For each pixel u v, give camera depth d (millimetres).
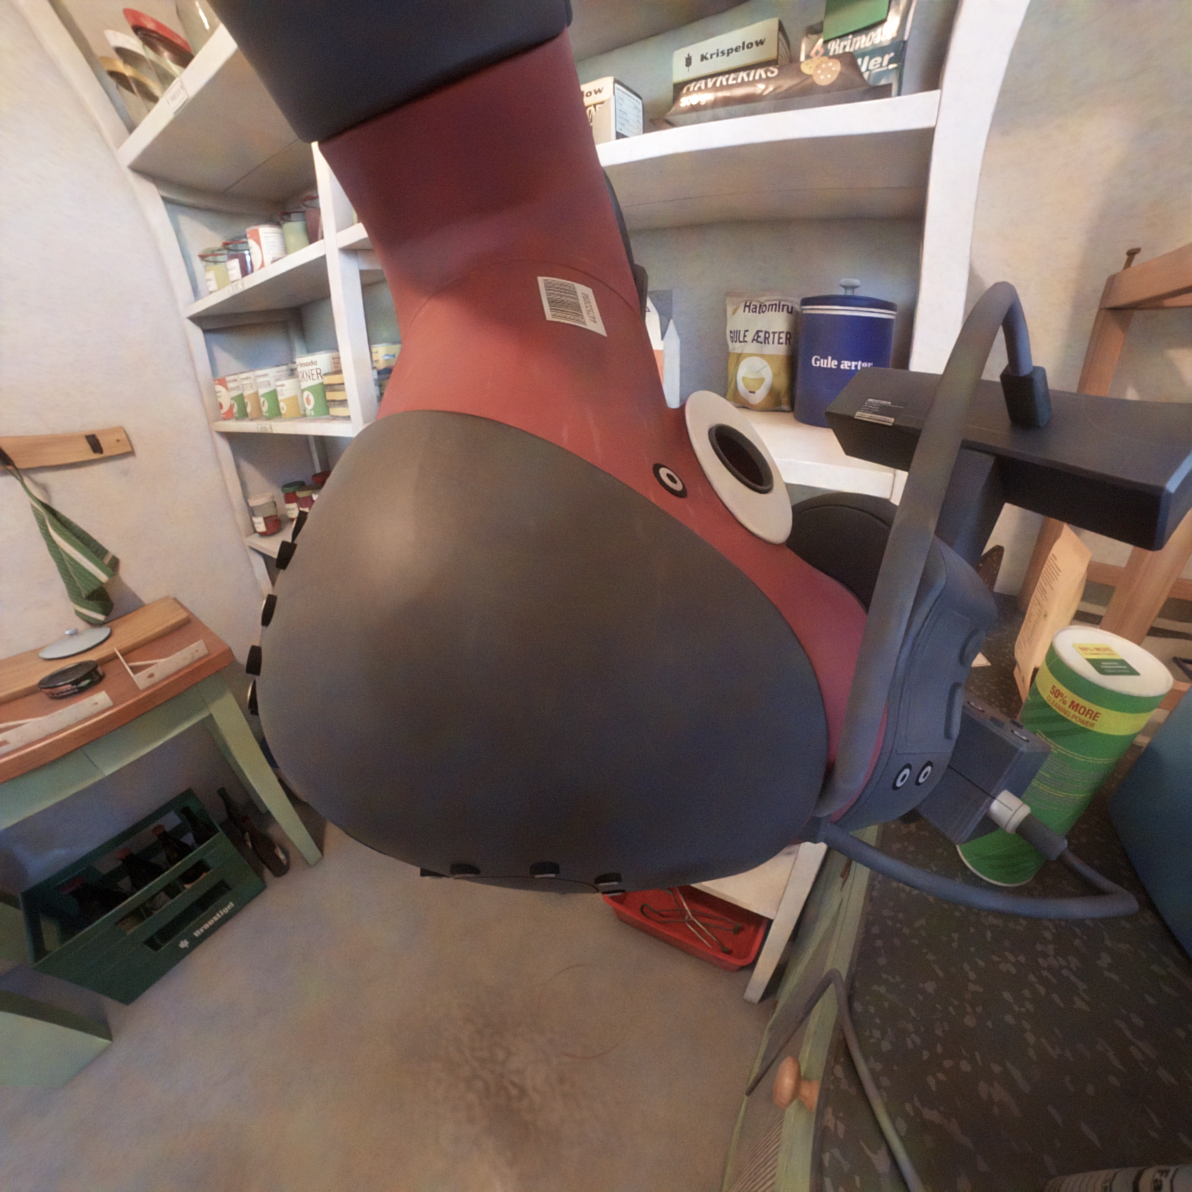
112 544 923
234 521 1195
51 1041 740
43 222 761
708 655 71
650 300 551
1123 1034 209
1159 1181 136
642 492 83
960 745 155
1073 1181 160
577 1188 638
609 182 144
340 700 56
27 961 877
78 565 813
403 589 58
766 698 76
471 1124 700
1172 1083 198
